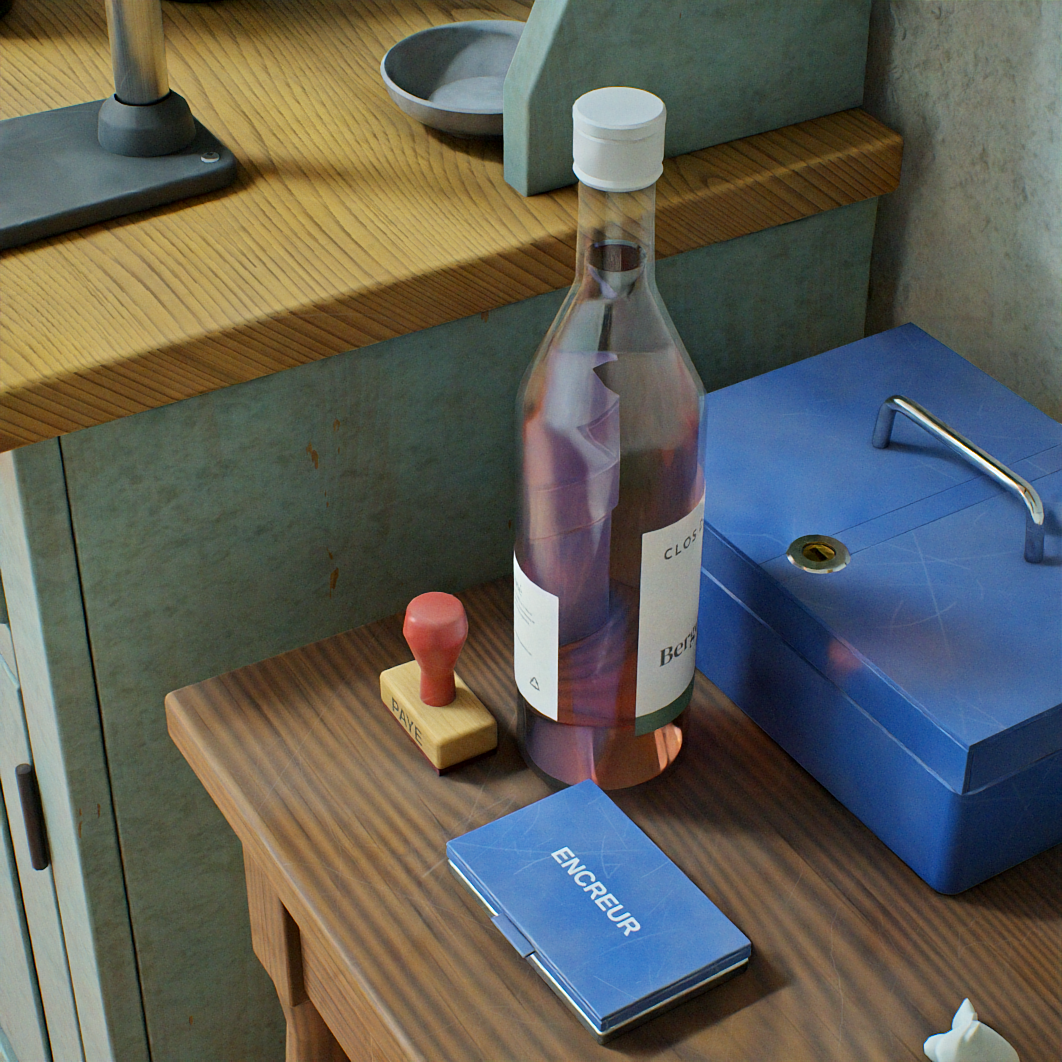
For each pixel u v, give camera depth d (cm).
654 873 88.4
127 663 107.2
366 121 114.0
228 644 109.9
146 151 108.0
